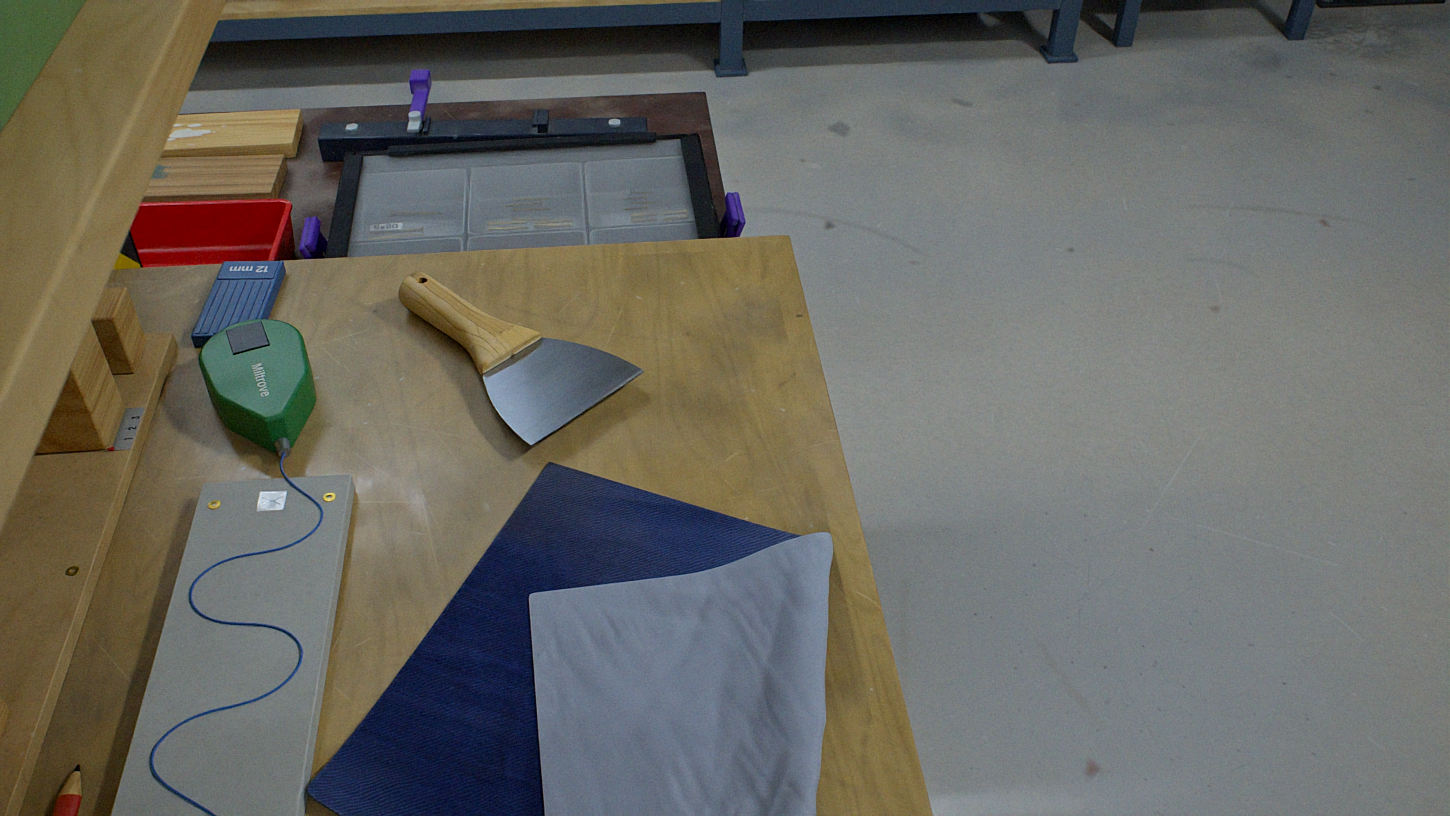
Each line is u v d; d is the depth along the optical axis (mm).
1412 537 1974
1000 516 2002
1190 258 2519
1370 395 2219
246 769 646
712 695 691
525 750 668
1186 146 2836
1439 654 1809
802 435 849
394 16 2901
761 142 2838
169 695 678
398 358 906
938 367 2269
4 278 319
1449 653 1810
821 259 2510
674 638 720
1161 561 1935
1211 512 2011
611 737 672
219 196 1503
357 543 776
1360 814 1623
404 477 818
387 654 715
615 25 2967
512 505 800
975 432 2144
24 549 755
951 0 3007
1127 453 2109
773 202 2660
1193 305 2407
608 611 734
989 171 2754
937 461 2092
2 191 349
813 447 841
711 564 763
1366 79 3071
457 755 665
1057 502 2025
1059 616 1856
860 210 2639
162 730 662
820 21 3286
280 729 663
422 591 749
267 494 788
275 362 855
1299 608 1869
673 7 2952
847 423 2159
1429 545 1962
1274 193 2696
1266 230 2593
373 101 2965
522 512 793
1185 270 2489
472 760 663
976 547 1954
